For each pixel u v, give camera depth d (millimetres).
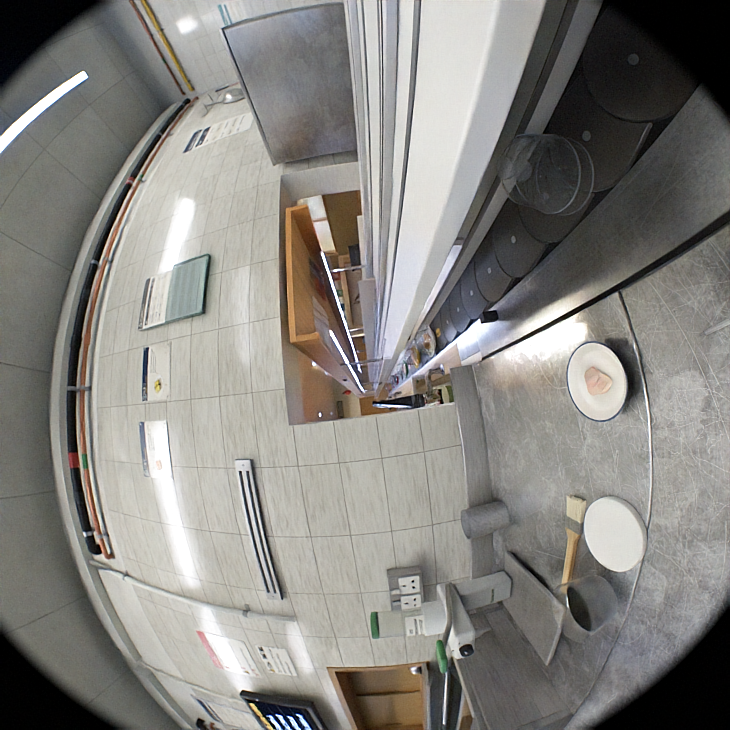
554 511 271
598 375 189
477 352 613
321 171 796
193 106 1144
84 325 728
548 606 207
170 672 369
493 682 167
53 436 585
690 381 92
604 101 95
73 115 473
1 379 437
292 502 550
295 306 669
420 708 372
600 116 112
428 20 59
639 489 134
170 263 733
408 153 198
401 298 421
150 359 656
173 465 586
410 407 1051
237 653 425
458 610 288
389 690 440
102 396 651
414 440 564
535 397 334
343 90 496
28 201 456
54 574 370
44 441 611
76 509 549
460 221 182
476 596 333
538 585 252
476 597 333
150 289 710
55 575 372
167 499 565
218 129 944
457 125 102
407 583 451
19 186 371
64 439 603
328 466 564
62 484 540
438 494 531
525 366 355
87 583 439
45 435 625
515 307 408
